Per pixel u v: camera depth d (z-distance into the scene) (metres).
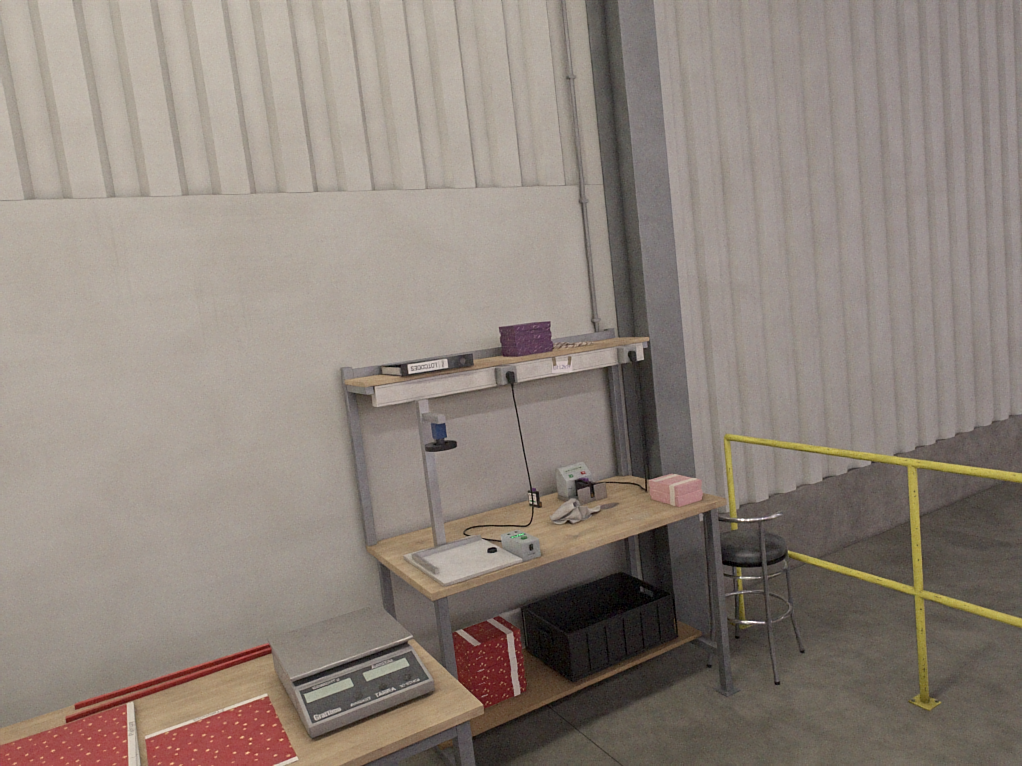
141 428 2.700
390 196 3.140
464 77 3.330
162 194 2.702
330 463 3.059
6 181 2.466
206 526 2.826
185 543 2.791
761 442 3.568
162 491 2.744
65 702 2.615
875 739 2.840
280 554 2.972
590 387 3.710
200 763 1.719
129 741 1.826
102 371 2.630
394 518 3.211
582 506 3.157
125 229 2.647
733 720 3.067
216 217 2.798
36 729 1.967
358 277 3.085
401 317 3.188
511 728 3.195
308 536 3.025
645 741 2.995
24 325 2.508
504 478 3.481
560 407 3.624
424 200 3.219
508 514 3.315
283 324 2.939
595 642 3.141
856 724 2.946
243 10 2.850
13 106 2.485
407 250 3.189
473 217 3.342
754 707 3.142
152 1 2.670
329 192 3.009
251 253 2.867
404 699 1.867
